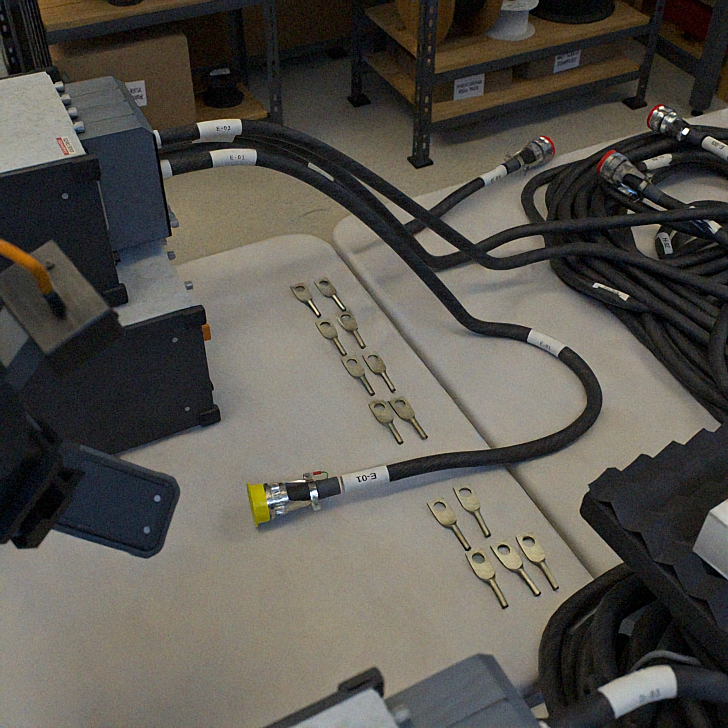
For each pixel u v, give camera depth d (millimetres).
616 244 1312
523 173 1526
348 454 1094
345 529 1018
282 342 1231
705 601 723
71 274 558
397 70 3032
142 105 2693
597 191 1393
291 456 1091
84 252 945
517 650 916
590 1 2934
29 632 926
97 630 928
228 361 1205
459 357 1213
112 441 1068
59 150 890
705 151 1480
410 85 2961
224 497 1048
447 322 1262
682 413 1145
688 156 1473
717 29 2929
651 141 1525
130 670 898
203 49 3076
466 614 944
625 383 1182
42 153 886
